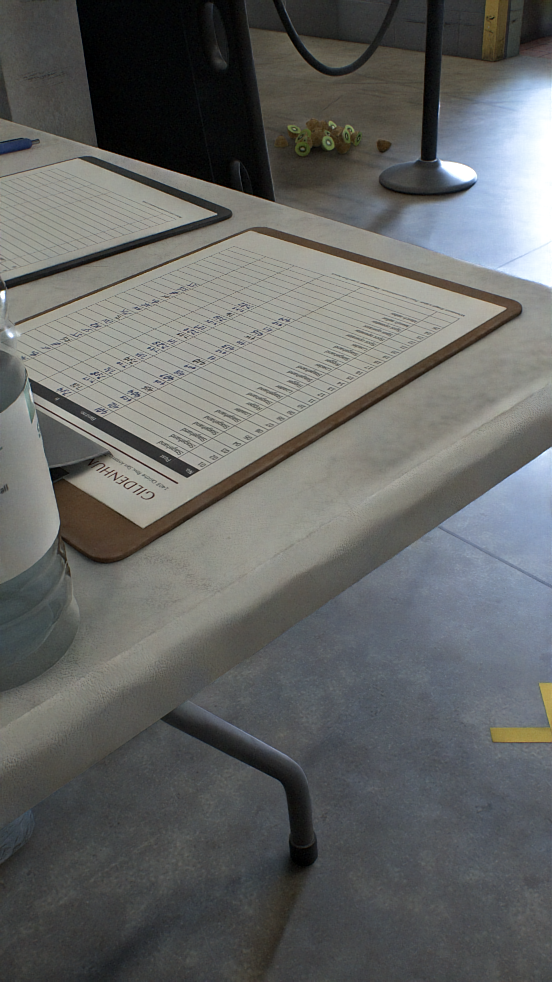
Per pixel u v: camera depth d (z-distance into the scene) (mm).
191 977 990
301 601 399
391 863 1086
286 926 1030
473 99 3922
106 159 867
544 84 4071
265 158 2002
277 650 1374
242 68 1874
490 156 3269
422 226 2750
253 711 1282
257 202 748
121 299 596
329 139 3410
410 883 1064
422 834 1115
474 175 3044
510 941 1004
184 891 1070
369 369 505
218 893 1066
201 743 1242
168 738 1251
